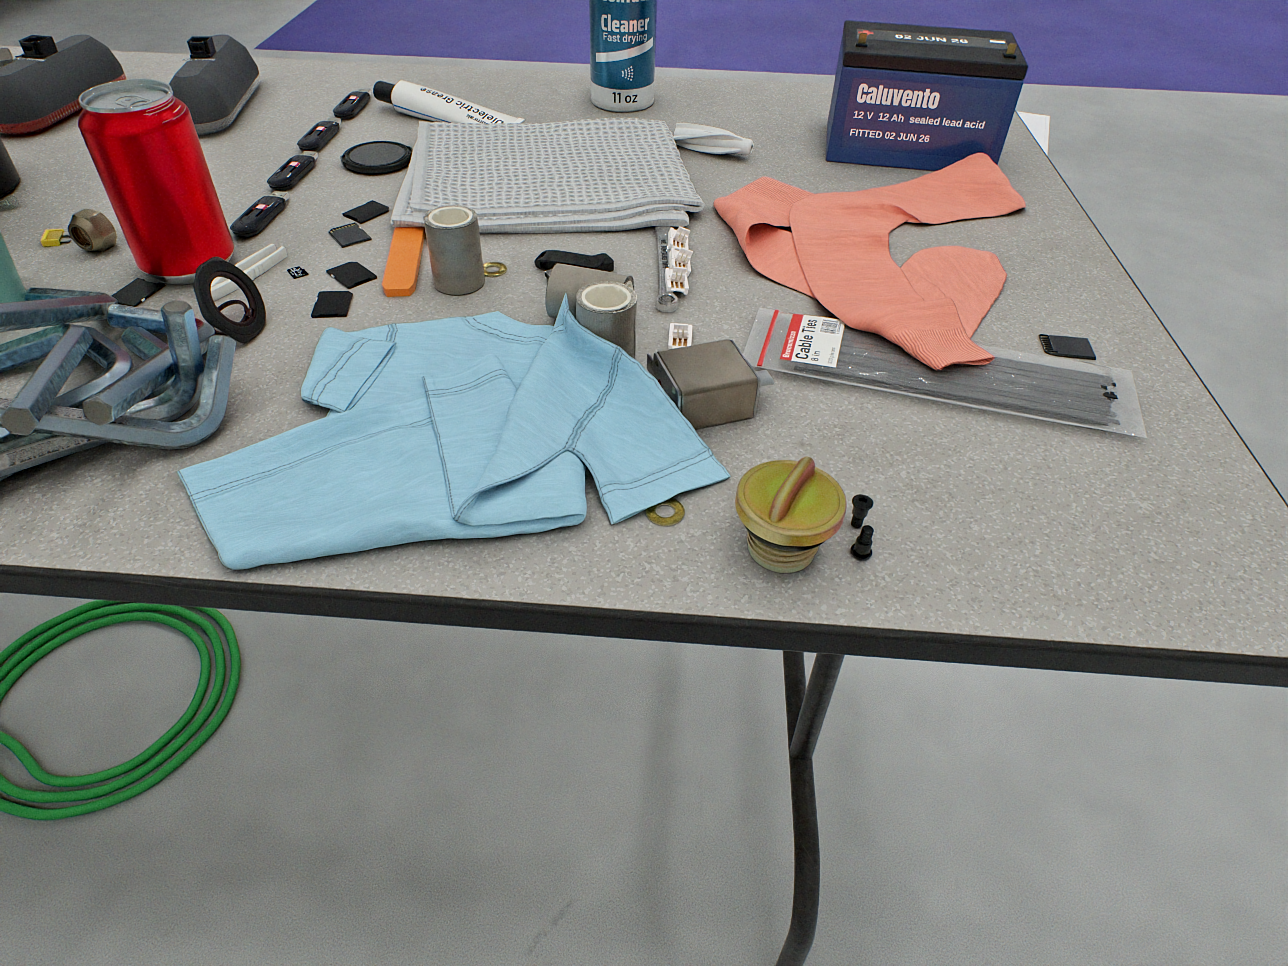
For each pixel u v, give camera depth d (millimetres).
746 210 658
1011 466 480
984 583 416
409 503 429
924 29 771
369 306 589
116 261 628
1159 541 439
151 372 464
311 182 732
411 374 528
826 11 3830
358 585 408
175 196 560
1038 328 585
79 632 1269
